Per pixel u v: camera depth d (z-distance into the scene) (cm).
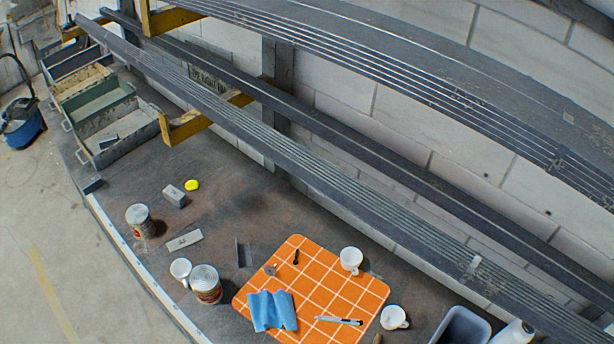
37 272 163.1
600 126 36.4
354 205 65.1
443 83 38.3
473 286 54.9
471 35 67.8
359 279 98.0
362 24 49.0
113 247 175.6
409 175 71.1
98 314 155.3
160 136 137.1
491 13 61.8
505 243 62.3
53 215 198.3
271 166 127.5
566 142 31.9
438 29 71.9
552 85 60.2
